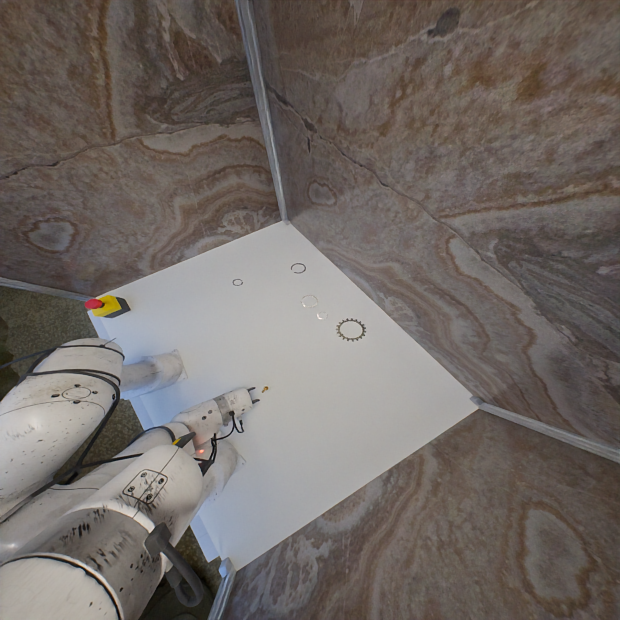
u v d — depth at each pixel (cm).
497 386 39.3
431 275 32.8
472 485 33.2
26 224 36.1
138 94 28.4
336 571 31.2
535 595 20.5
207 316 58.5
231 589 36.7
